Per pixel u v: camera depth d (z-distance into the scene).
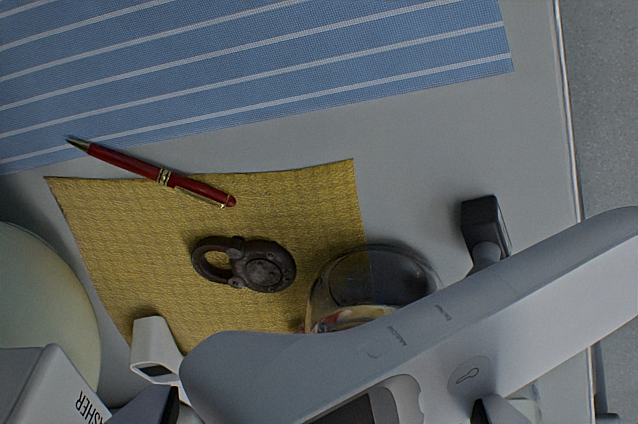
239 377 0.192
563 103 0.480
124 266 0.653
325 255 0.603
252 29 0.481
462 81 0.479
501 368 0.206
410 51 0.472
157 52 0.504
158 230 0.617
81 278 0.676
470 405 0.209
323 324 0.528
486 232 0.521
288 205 0.574
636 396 2.099
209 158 0.558
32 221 0.637
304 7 0.465
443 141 0.514
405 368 0.186
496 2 0.440
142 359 0.658
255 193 0.572
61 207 0.617
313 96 0.506
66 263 0.617
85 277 0.674
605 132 1.556
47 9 0.495
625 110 1.513
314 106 0.511
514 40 0.456
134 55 0.508
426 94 0.492
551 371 0.653
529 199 0.534
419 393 0.194
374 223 0.573
